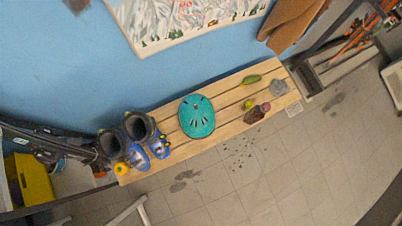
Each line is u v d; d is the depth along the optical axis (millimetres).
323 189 1270
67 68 496
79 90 643
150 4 411
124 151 738
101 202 1361
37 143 515
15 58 329
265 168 1367
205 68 1011
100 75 630
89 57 510
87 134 1088
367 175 1240
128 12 404
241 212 1290
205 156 1424
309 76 1330
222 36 753
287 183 1319
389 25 817
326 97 1482
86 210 1343
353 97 1461
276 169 1358
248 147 1420
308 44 1353
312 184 1294
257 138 1433
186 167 1410
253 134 1444
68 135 882
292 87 1056
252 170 1371
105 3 343
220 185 1358
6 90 393
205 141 1006
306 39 1204
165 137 941
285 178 1332
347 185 1247
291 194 1292
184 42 684
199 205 1327
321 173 1310
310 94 1411
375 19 609
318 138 1391
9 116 481
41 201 760
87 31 412
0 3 188
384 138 1310
